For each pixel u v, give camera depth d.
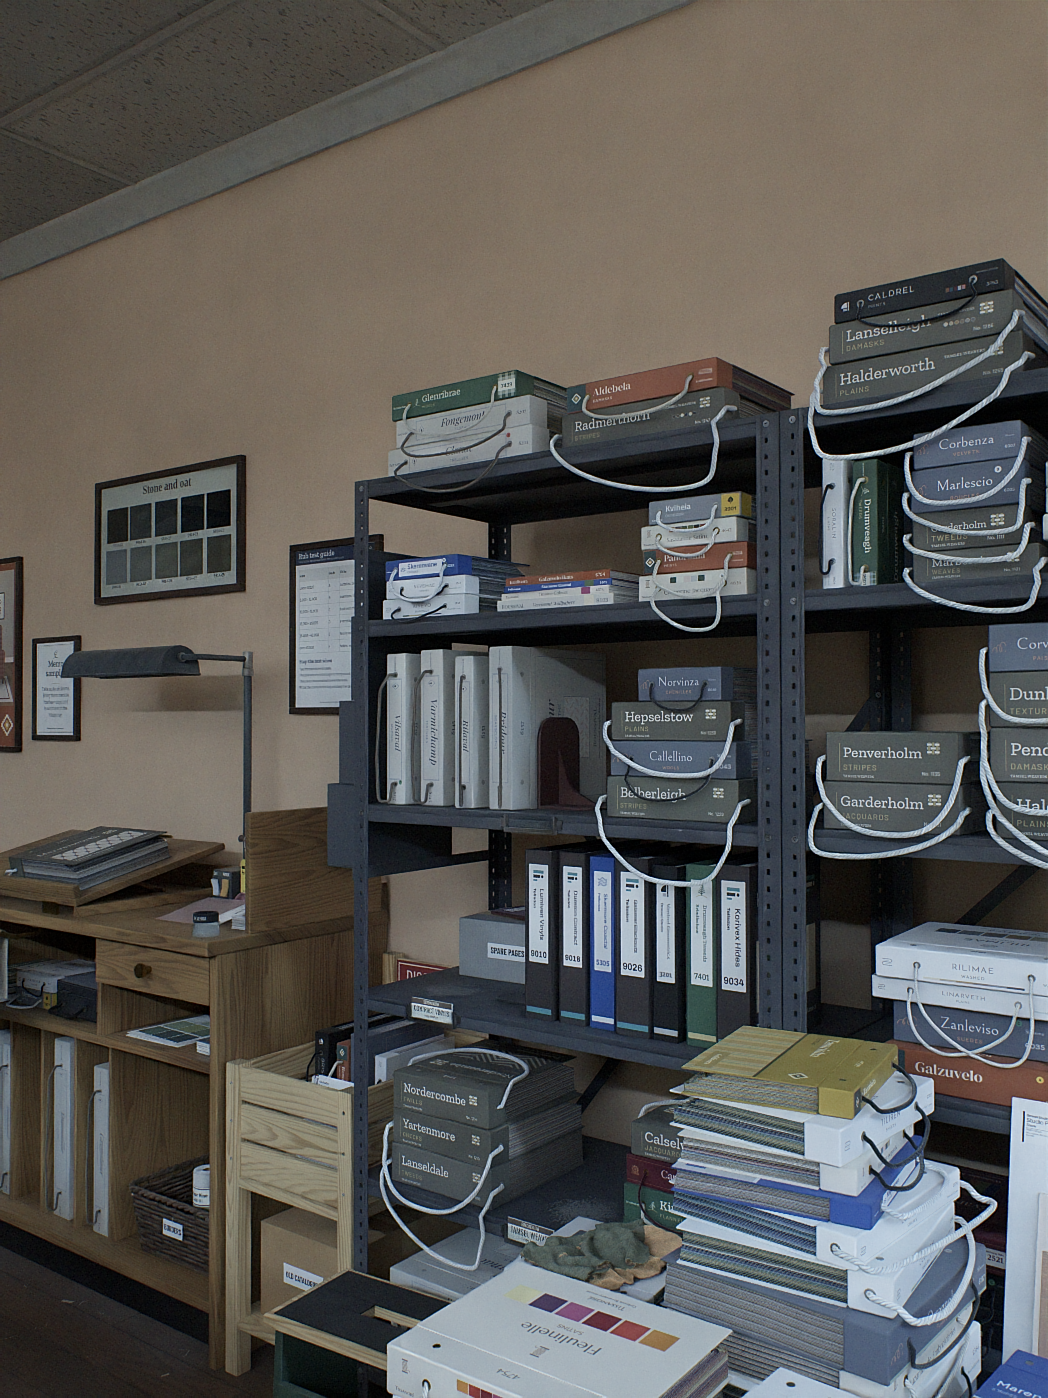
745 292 2.502
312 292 3.276
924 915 2.264
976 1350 1.573
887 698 2.203
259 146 3.345
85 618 3.885
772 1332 1.425
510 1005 2.273
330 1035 2.750
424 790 2.342
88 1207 3.082
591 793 2.417
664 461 2.218
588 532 2.728
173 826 3.602
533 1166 2.314
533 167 2.834
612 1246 1.769
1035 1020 1.687
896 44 2.318
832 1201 1.419
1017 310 1.674
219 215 3.514
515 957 2.466
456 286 2.971
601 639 2.599
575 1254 1.750
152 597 3.642
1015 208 2.183
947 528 1.695
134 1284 2.889
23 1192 3.257
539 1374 1.285
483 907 2.894
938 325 1.746
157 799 3.650
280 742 3.328
